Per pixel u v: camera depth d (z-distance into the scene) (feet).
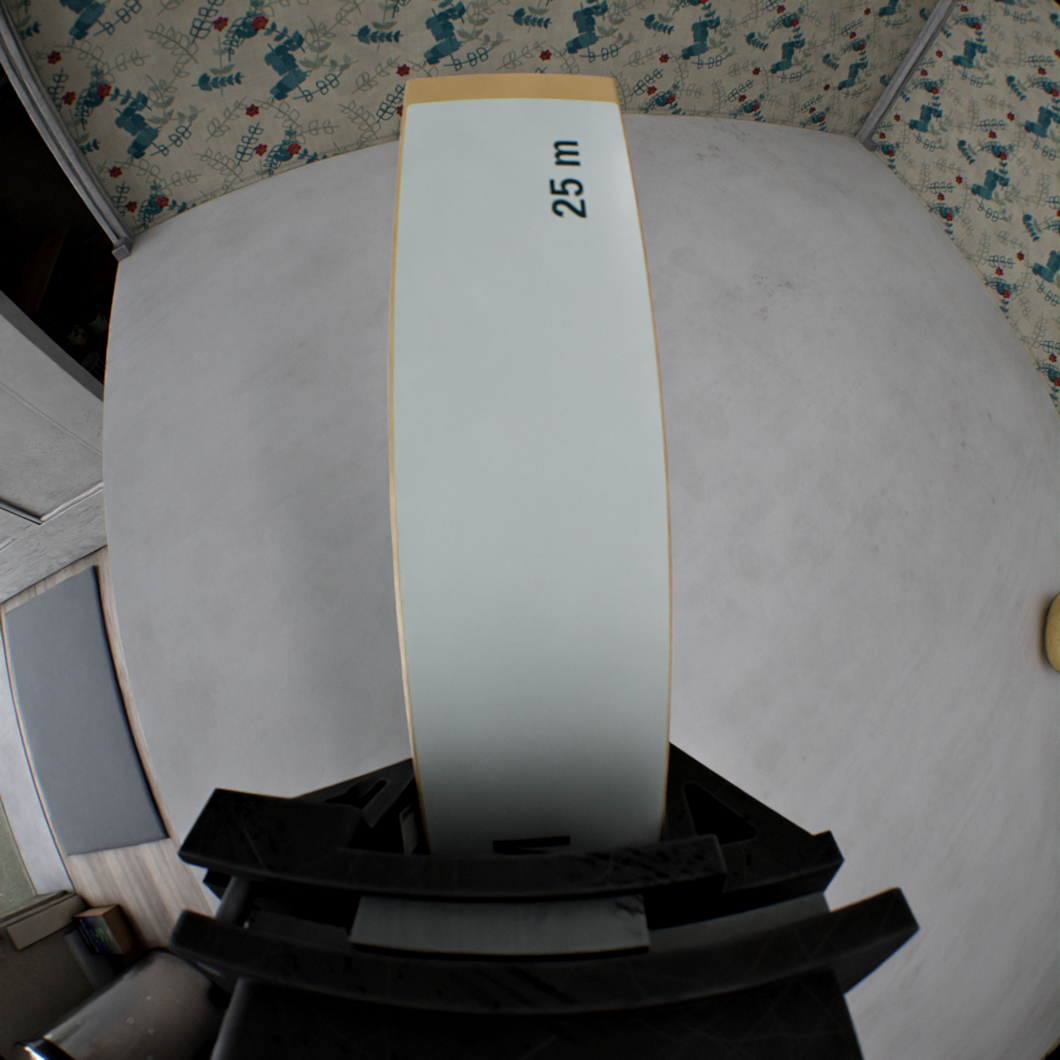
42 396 1.680
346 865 0.192
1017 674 1.080
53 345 1.571
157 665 0.915
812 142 1.755
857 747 0.993
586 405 0.278
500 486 0.277
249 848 0.196
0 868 2.169
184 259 1.228
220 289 1.199
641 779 0.284
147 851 2.626
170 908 2.504
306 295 1.206
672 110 1.621
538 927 0.165
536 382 0.276
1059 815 0.935
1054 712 1.051
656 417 0.280
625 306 0.278
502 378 0.275
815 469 1.187
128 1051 1.101
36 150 2.334
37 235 3.195
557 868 0.187
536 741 0.280
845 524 1.153
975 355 1.445
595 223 0.276
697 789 0.308
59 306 3.882
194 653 0.935
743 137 1.658
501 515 0.277
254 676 0.938
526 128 0.272
